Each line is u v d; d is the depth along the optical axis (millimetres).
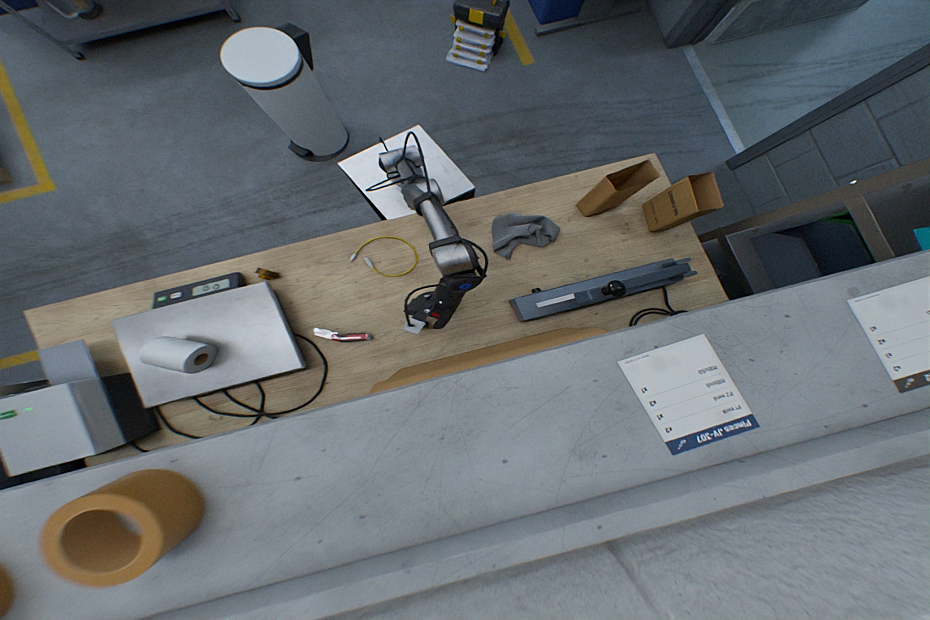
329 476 349
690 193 750
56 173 1845
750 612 248
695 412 353
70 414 732
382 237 922
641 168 784
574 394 354
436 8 1901
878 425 349
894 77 1158
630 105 1878
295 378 908
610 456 352
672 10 1784
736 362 357
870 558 264
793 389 356
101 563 306
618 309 921
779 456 340
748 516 335
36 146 1852
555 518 334
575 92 1881
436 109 1872
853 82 1891
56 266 1821
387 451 351
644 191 937
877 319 359
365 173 1008
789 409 355
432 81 1880
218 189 1845
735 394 354
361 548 346
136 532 346
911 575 245
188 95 1870
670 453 352
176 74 1875
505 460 351
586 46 1894
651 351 356
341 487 349
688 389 354
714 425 353
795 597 250
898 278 362
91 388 779
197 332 827
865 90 1237
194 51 1882
